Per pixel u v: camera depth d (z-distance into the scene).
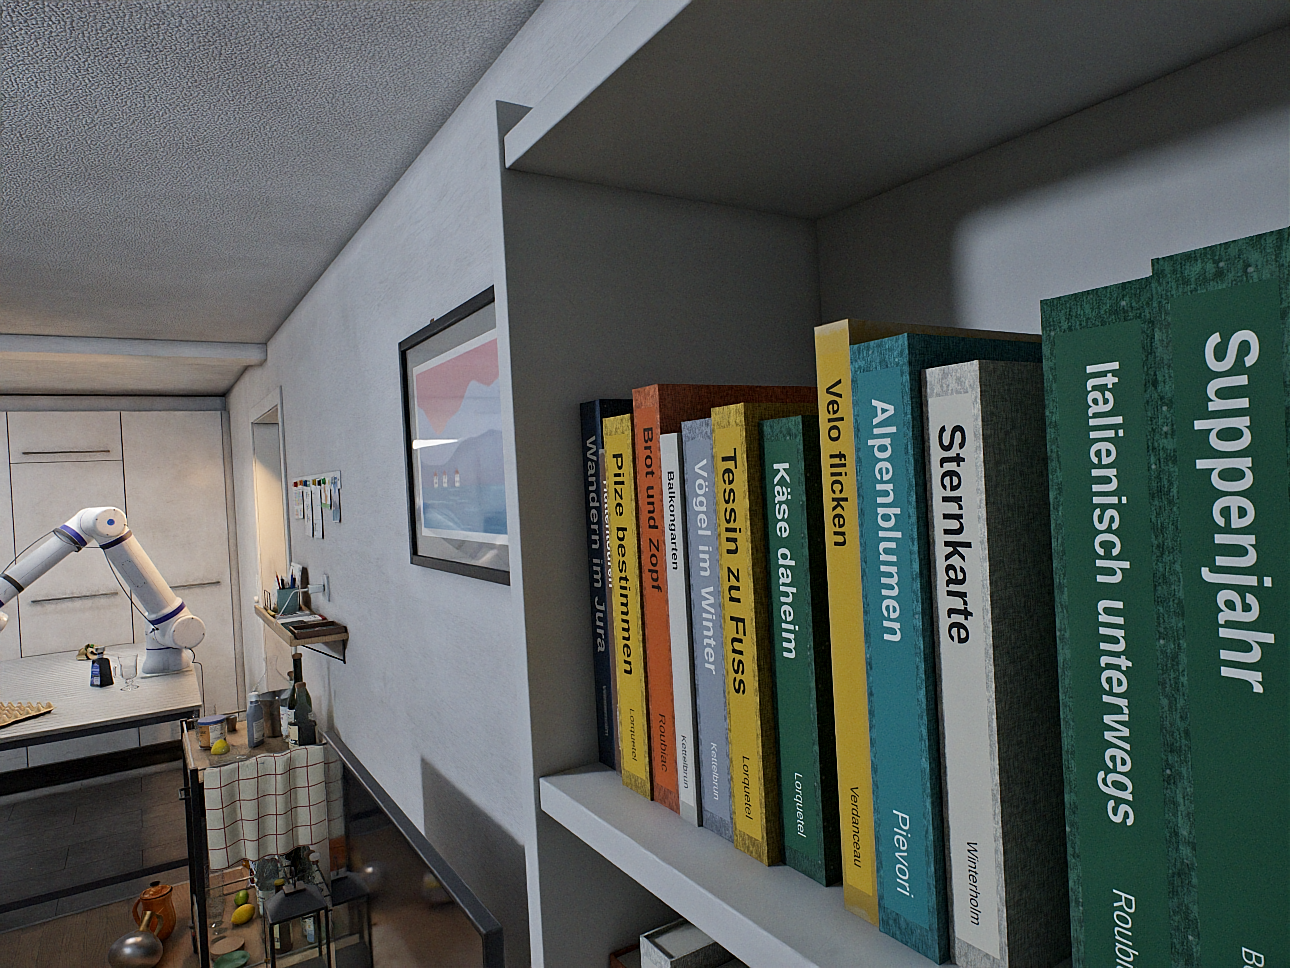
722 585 0.428
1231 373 0.226
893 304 0.634
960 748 0.314
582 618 0.570
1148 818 0.255
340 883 1.652
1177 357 0.237
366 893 1.448
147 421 5.026
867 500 0.340
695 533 0.450
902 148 0.547
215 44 1.243
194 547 5.148
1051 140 0.520
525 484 0.549
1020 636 0.309
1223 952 0.235
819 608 0.387
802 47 0.408
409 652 1.949
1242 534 0.225
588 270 0.578
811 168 0.574
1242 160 0.432
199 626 3.797
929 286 0.605
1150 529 0.250
